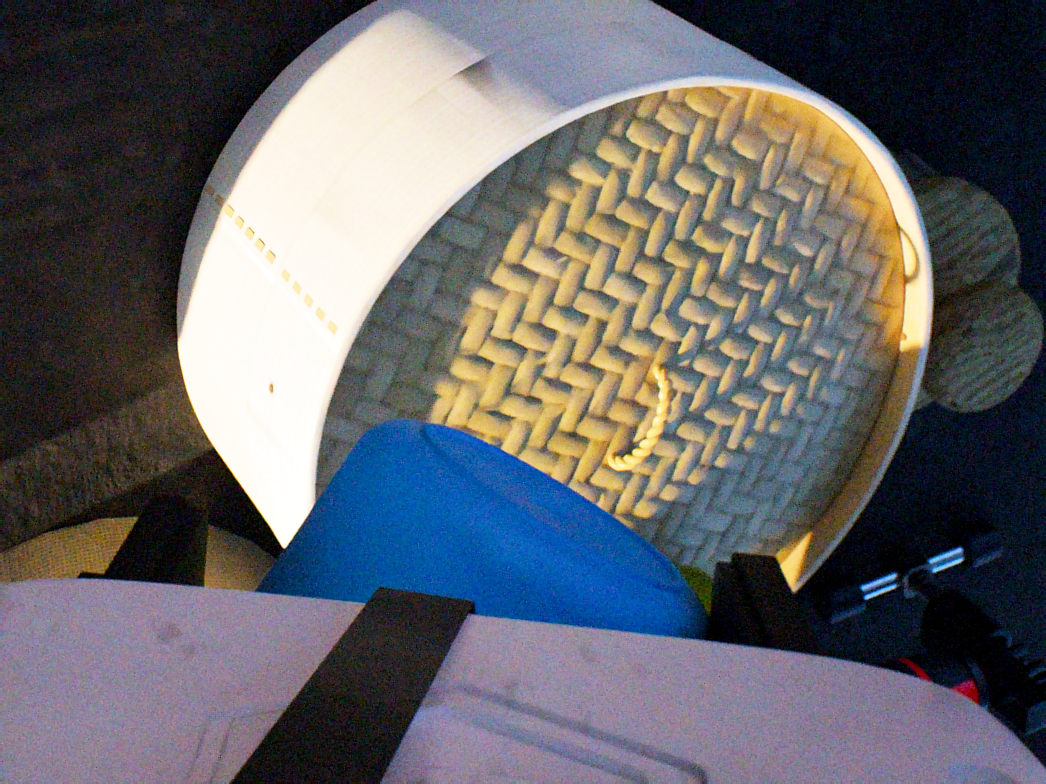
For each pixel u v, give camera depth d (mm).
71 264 581
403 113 531
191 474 629
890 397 603
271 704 149
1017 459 793
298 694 141
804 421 588
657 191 529
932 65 688
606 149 519
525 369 532
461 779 140
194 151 582
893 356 598
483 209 511
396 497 224
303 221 536
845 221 565
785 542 611
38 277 578
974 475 786
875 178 566
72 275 583
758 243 550
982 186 722
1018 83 709
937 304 654
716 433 571
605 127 517
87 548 611
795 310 566
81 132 565
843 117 539
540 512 232
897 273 584
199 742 141
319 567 228
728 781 141
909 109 692
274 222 547
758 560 234
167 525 231
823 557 609
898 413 599
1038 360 774
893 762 148
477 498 222
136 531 228
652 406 556
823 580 775
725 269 548
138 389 608
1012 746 155
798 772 144
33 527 613
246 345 550
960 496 788
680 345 551
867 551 779
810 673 165
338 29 582
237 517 644
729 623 224
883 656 809
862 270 575
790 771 144
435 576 218
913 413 757
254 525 648
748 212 545
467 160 501
